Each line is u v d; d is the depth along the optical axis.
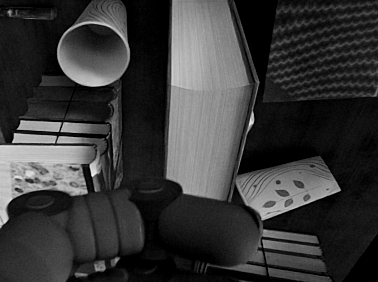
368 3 0.319
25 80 0.564
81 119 0.441
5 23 0.505
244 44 0.232
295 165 0.489
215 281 0.100
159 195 0.105
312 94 0.390
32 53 0.526
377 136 0.453
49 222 0.098
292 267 0.569
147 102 0.523
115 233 0.102
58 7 0.465
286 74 0.384
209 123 0.231
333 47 0.352
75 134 0.423
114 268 0.116
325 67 0.367
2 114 0.632
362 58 0.351
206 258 0.095
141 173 0.626
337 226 0.573
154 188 0.109
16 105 0.607
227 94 0.214
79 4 0.454
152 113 0.533
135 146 0.588
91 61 0.431
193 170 0.262
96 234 0.102
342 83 0.372
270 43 0.368
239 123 0.224
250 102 0.210
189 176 0.268
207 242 0.092
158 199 0.102
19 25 0.501
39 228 0.094
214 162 0.252
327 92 0.383
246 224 0.091
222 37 0.257
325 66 0.366
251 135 0.508
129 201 0.106
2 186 0.420
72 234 0.102
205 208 0.096
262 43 0.416
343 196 0.530
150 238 0.105
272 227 0.619
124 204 0.105
